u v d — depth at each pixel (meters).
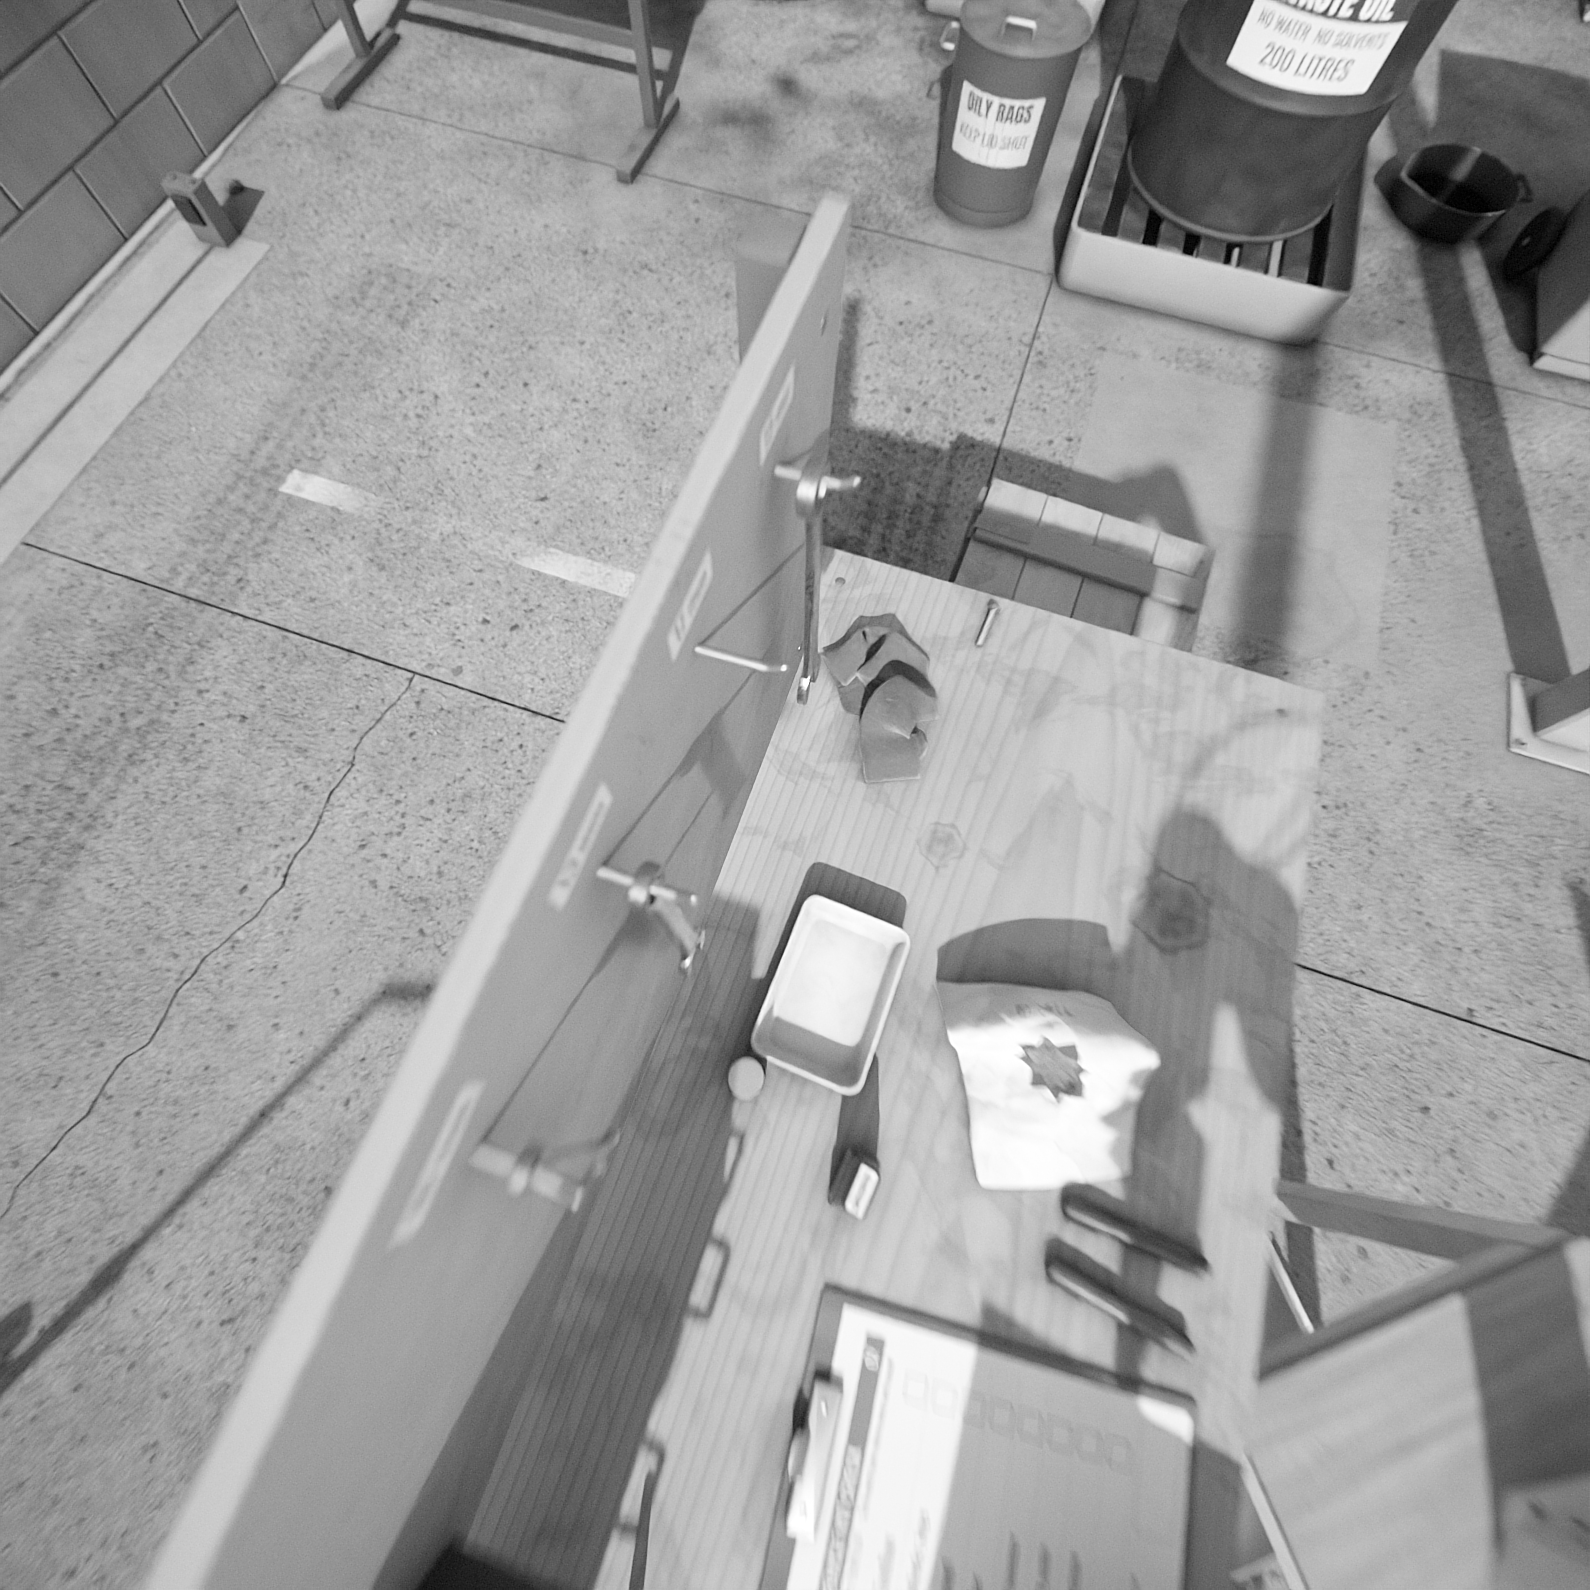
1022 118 2.090
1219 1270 0.689
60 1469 1.262
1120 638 0.920
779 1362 0.660
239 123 2.484
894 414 2.091
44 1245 1.373
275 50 2.514
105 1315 1.337
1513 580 1.929
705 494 0.337
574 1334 0.665
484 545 1.919
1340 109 1.813
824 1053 0.745
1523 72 2.689
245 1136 1.440
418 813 1.669
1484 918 1.622
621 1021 0.494
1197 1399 0.655
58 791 1.675
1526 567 1.943
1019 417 2.094
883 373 2.144
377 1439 0.301
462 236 2.314
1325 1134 1.469
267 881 1.611
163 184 2.139
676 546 0.327
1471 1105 1.491
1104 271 2.185
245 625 1.828
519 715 1.756
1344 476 2.038
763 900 0.801
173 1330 1.331
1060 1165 0.709
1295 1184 1.166
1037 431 2.078
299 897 1.601
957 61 2.086
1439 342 2.218
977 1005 0.709
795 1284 0.680
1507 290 2.299
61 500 1.949
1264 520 1.983
